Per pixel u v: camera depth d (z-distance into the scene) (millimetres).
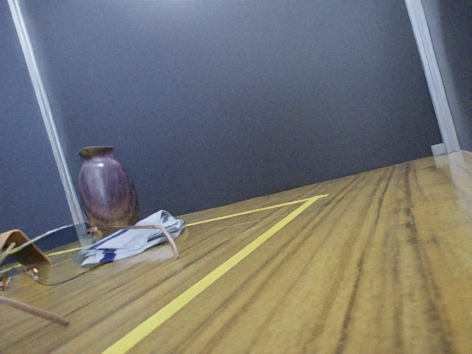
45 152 892
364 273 122
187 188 729
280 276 144
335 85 545
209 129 677
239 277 160
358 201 279
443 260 114
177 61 689
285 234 229
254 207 470
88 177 591
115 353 112
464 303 84
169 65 700
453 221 153
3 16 880
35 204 836
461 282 95
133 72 751
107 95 803
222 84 646
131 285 206
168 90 712
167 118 725
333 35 534
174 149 729
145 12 708
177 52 685
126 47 750
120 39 755
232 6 610
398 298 96
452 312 82
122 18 742
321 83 555
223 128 661
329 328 90
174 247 251
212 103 664
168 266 232
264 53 595
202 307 133
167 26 687
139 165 788
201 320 121
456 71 351
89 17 791
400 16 486
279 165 615
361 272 123
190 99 688
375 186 340
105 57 786
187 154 714
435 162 401
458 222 150
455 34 312
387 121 516
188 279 182
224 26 625
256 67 607
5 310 238
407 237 149
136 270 250
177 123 714
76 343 133
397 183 318
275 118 604
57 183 900
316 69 556
